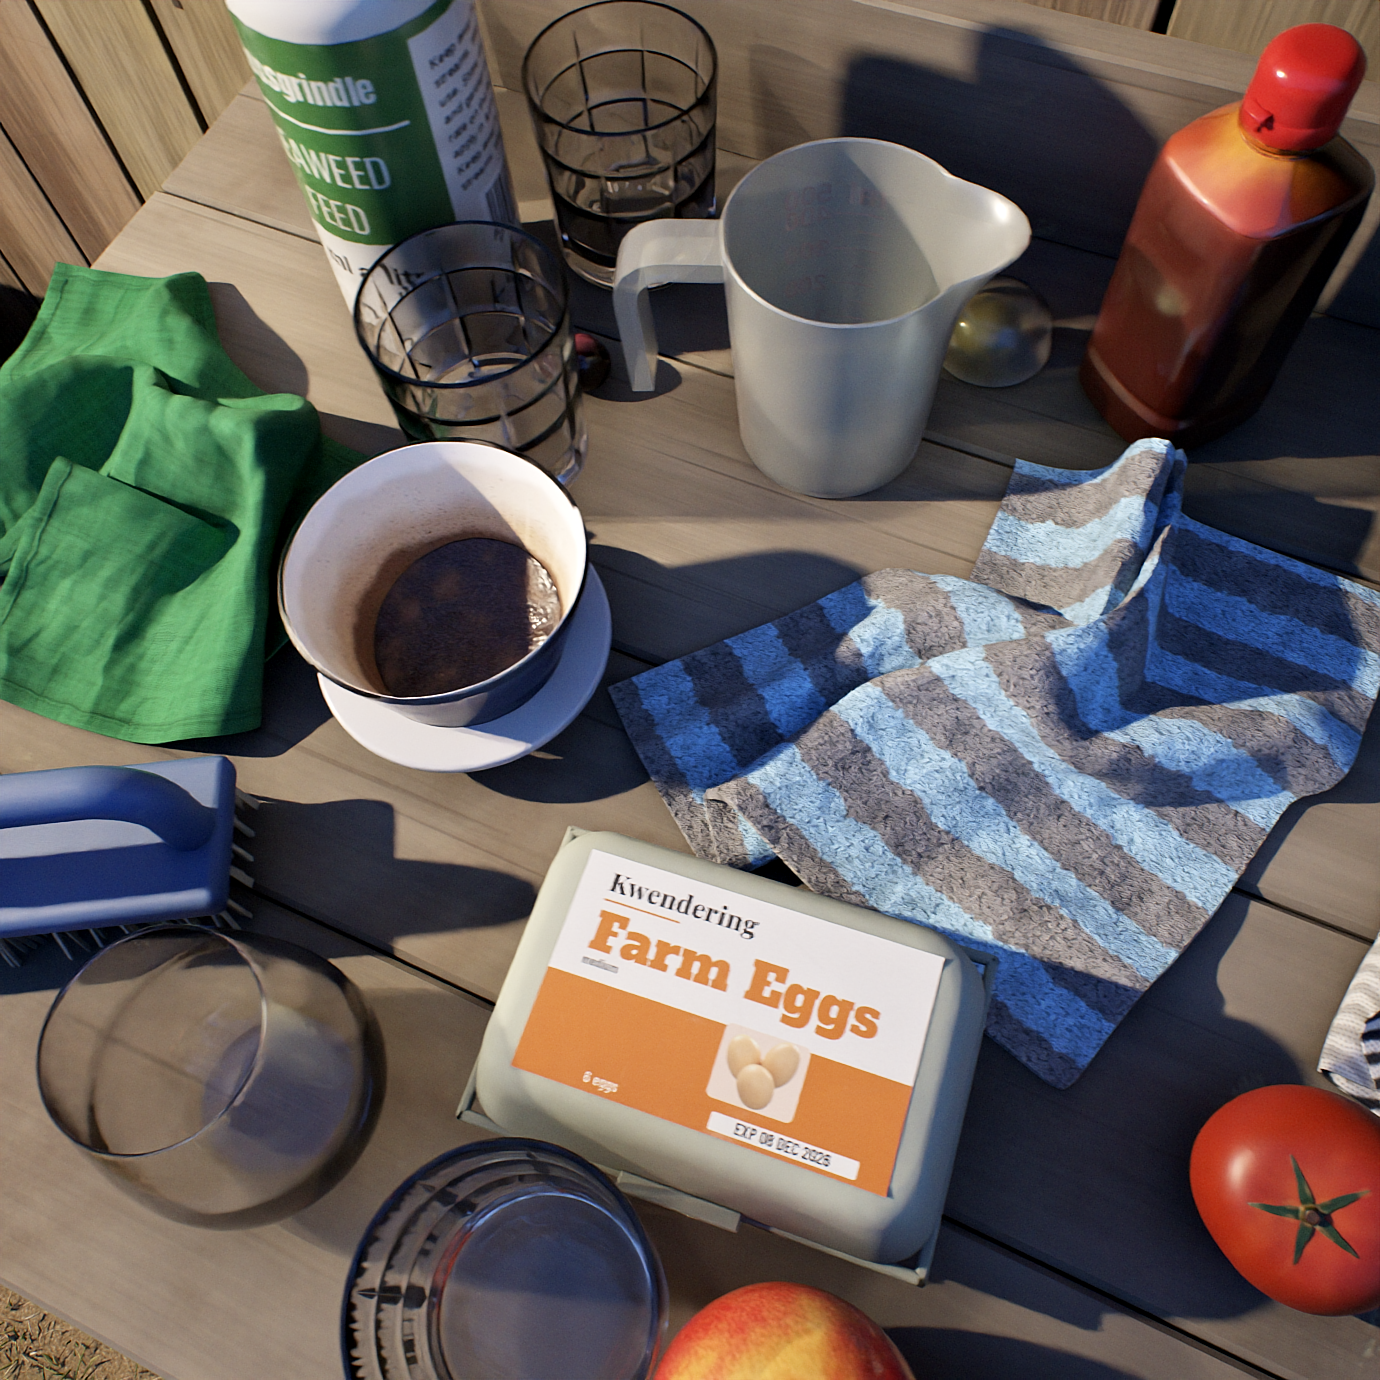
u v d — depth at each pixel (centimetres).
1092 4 58.6
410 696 50.2
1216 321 47.6
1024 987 45.3
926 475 55.8
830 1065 38.2
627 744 50.9
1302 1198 37.6
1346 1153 37.5
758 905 40.4
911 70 56.6
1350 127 50.5
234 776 47.8
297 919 48.6
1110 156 56.0
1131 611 45.8
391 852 49.5
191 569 55.4
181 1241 43.7
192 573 55.4
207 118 94.2
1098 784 47.5
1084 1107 43.9
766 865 48.4
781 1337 34.6
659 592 54.0
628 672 52.4
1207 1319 40.9
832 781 47.4
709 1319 36.1
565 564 48.7
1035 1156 43.3
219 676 50.3
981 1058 44.8
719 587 53.9
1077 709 46.4
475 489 49.8
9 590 54.2
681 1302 42.0
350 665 48.2
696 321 60.5
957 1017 38.7
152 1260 43.5
